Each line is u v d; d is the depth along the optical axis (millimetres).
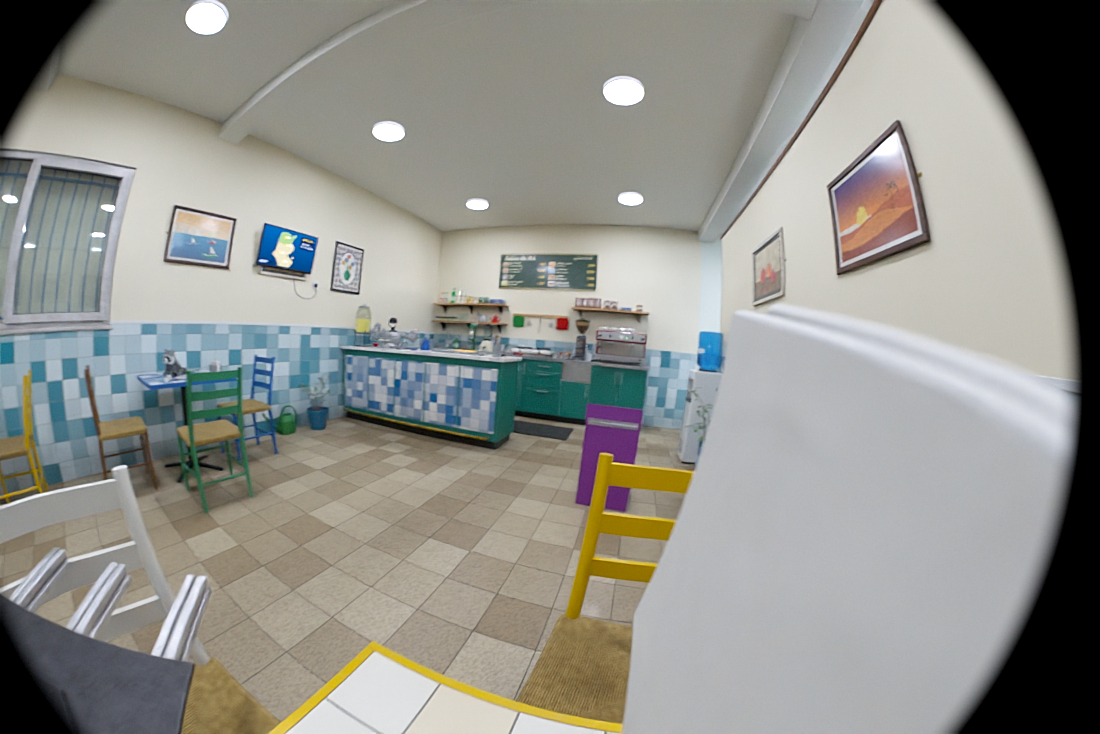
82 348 1032
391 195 4010
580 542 1733
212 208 1937
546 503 2214
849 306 979
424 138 2641
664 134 2226
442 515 1936
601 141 2540
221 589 884
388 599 1149
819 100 808
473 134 2595
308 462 2418
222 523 1321
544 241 5096
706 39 1072
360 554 1419
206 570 944
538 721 205
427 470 2625
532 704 419
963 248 289
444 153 2952
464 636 1010
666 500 2276
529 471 2798
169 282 1722
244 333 2555
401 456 2871
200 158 1641
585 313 4992
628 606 1195
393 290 4682
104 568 197
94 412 933
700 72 1376
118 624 179
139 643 410
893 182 530
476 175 3471
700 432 3038
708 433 71
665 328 4612
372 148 2744
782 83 1062
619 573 646
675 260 4458
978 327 276
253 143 2089
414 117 2278
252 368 2689
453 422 3398
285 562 1206
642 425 4805
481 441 3350
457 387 3347
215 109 1467
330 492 1998
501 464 2919
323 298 3476
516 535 1784
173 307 1803
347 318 3898
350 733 160
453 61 1601
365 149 2746
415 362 3494
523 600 1246
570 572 1457
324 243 3327
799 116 1376
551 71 1685
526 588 1328
